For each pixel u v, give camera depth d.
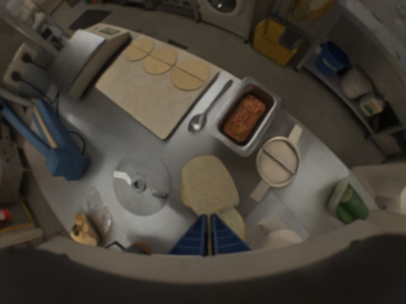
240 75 1.345
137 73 0.417
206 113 0.402
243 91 0.353
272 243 0.267
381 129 0.923
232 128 0.350
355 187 0.336
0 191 0.887
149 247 0.377
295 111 1.263
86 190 0.413
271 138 0.367
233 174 0.380
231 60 1.371
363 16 0.474
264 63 1.339
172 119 0.390
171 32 1.481
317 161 0.361
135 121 0.419
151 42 0.425
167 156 0.399
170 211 0.384
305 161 0.365
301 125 0.376
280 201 0.361
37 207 1.432
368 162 1.116
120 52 0.459
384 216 0.216
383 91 0.591
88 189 0.412
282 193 0.363
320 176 0.356
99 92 0.446
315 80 1.274
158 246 0.376
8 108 0.226
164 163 0.398
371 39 0.405
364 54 0.543
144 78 0.413
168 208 0.385
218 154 0.389
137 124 0.417
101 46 0.385
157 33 1.499
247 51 1.369
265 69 1.331
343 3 0.414
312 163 0.362
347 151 1.166
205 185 0.205
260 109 0.348
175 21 1.502
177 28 1.482
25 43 0.247
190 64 0.401
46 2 1.720
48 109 0.423
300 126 0.376
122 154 0.412
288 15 1.195
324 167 0.357
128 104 0.408
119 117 0.426
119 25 1.602
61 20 1.981
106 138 0.423
